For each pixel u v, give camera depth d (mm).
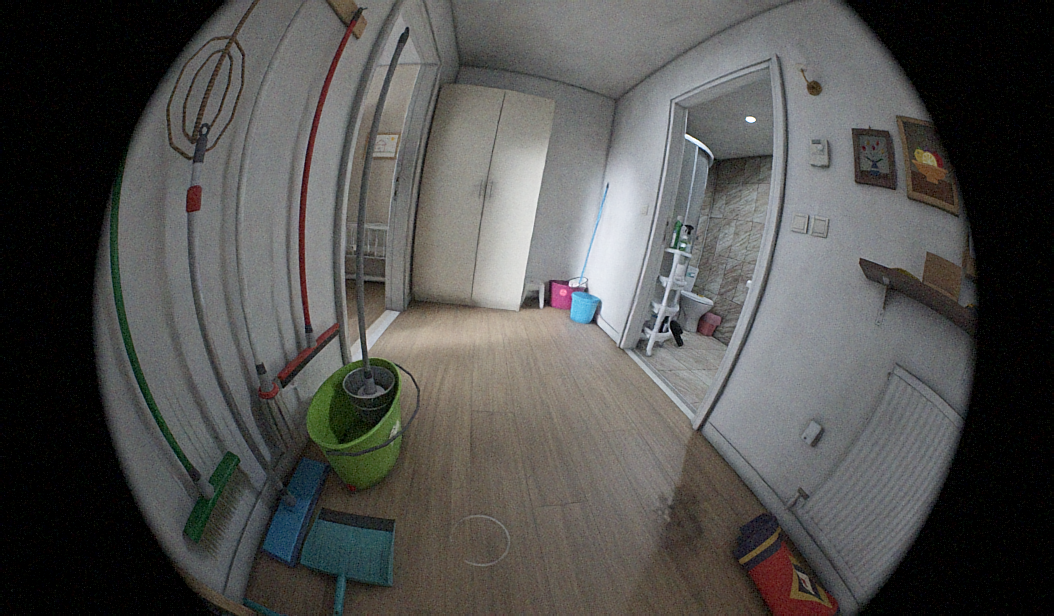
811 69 320
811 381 598
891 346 277
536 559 508
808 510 372
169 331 143
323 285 797
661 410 1278
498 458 855
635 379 1574
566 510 681
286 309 580
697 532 574
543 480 791
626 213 2117
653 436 1071
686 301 2753
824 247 565
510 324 2106
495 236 2125
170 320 146
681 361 1953
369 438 546
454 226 2031
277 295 528
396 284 1850
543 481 787
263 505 321
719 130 1899
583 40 1324
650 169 1753
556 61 1714
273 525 302
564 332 2143
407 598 318
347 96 574
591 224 2770
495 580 430
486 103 1685
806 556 295
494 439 942
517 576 450
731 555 452
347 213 2225
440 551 478
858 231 402
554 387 1365
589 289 2786
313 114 452
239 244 310
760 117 1311
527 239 2182
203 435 199
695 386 1576
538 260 2818
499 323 2084
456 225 2031
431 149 1756
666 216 1672
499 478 770
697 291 3150
